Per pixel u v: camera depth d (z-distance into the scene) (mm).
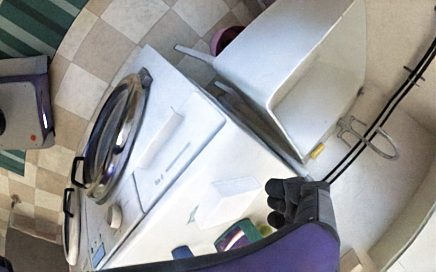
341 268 444
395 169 555
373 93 732
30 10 298
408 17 238
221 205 260
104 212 393
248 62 468
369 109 729
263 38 475
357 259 397
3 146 379
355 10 390
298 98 857
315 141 743
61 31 508
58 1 391
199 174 238
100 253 334
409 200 456
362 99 769
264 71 414
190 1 813
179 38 942
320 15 368
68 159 944
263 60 433
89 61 719
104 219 369
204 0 847
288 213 177
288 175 455
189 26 921
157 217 253
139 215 276
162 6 757
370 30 447
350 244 569
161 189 263
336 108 726
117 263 292
